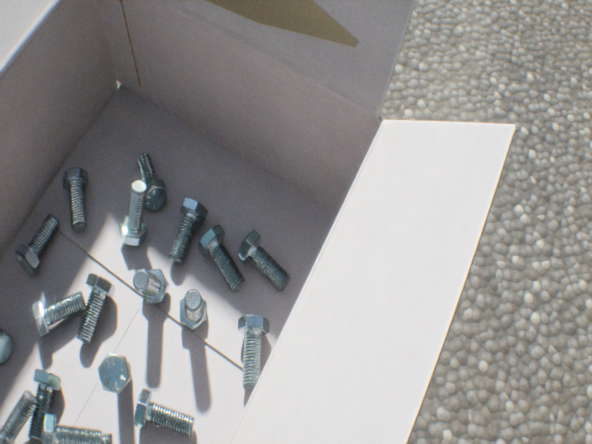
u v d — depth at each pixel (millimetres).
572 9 552
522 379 392
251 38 366
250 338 383
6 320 399
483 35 528
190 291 368
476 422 379
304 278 418
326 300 287
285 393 266
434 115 485
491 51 519
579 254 434
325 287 292
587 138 482
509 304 415
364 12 338
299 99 375
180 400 380
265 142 429
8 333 395
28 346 391
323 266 301
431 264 268
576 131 485
